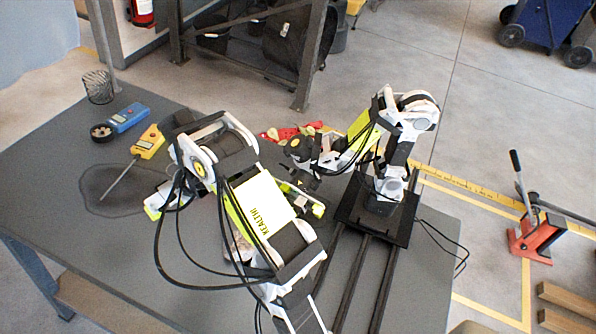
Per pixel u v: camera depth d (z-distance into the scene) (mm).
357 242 988
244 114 2546
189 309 809
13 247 1098
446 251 1003
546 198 2386
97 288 1390
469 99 3077
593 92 3480
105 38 1141
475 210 2228
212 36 2756
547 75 3582
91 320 1339
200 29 2746
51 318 1498
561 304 1845
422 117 773
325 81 2962
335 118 2653
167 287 835
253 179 495
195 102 2563
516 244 2032
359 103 2820
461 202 2258
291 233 503
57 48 963
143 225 935
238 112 2552
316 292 854
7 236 1061
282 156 1171
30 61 924
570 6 3513
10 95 2362
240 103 2623
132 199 984
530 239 1978
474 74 3384
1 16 811
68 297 1353
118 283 826
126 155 1085
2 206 916
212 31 2743
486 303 1813
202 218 973
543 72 3614
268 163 1142
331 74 3045
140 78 2665
